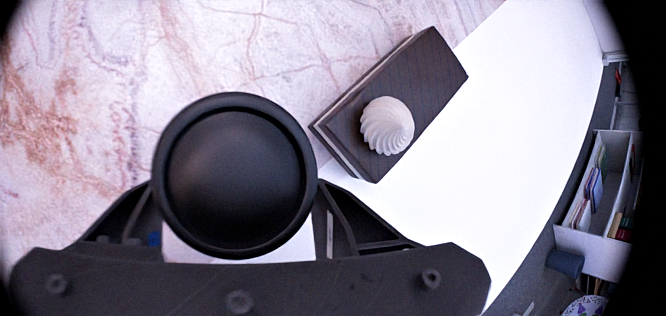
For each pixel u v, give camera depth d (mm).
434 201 262
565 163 346
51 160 164
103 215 87
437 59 202
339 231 96
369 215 111
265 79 209
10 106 145
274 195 107
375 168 193
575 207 1480
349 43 226
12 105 146
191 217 100
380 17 232
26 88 150
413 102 198
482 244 289
